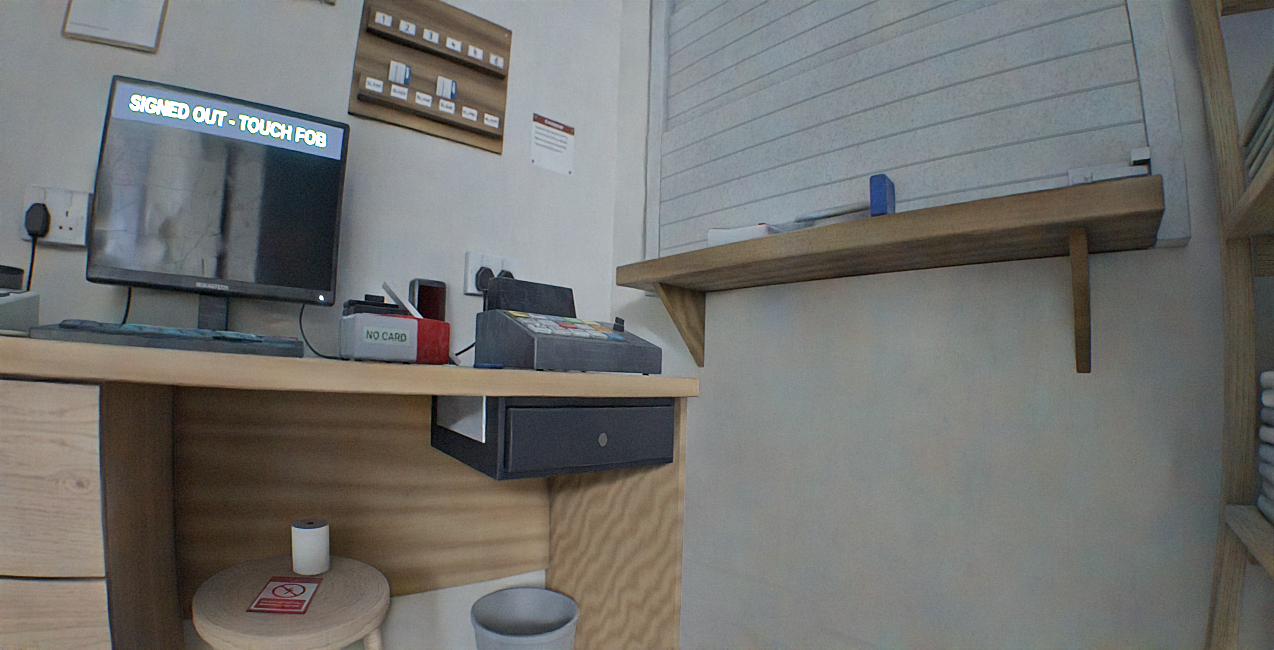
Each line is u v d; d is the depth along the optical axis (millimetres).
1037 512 703
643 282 1207
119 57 713
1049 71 662
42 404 340
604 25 1597
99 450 385
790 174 1056
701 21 1302
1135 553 578
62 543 348
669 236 1338
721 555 1219
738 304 1219
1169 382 558
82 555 363
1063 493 674
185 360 447
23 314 427
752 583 1143
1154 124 540
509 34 1349
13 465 313
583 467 834
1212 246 510
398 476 1102
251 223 827
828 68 988
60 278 652
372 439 1064
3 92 538
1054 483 686
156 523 625
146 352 417
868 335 963
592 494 1228
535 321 941
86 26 649
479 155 1309
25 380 327
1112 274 630
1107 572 608
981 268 797
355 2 1068
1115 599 594
